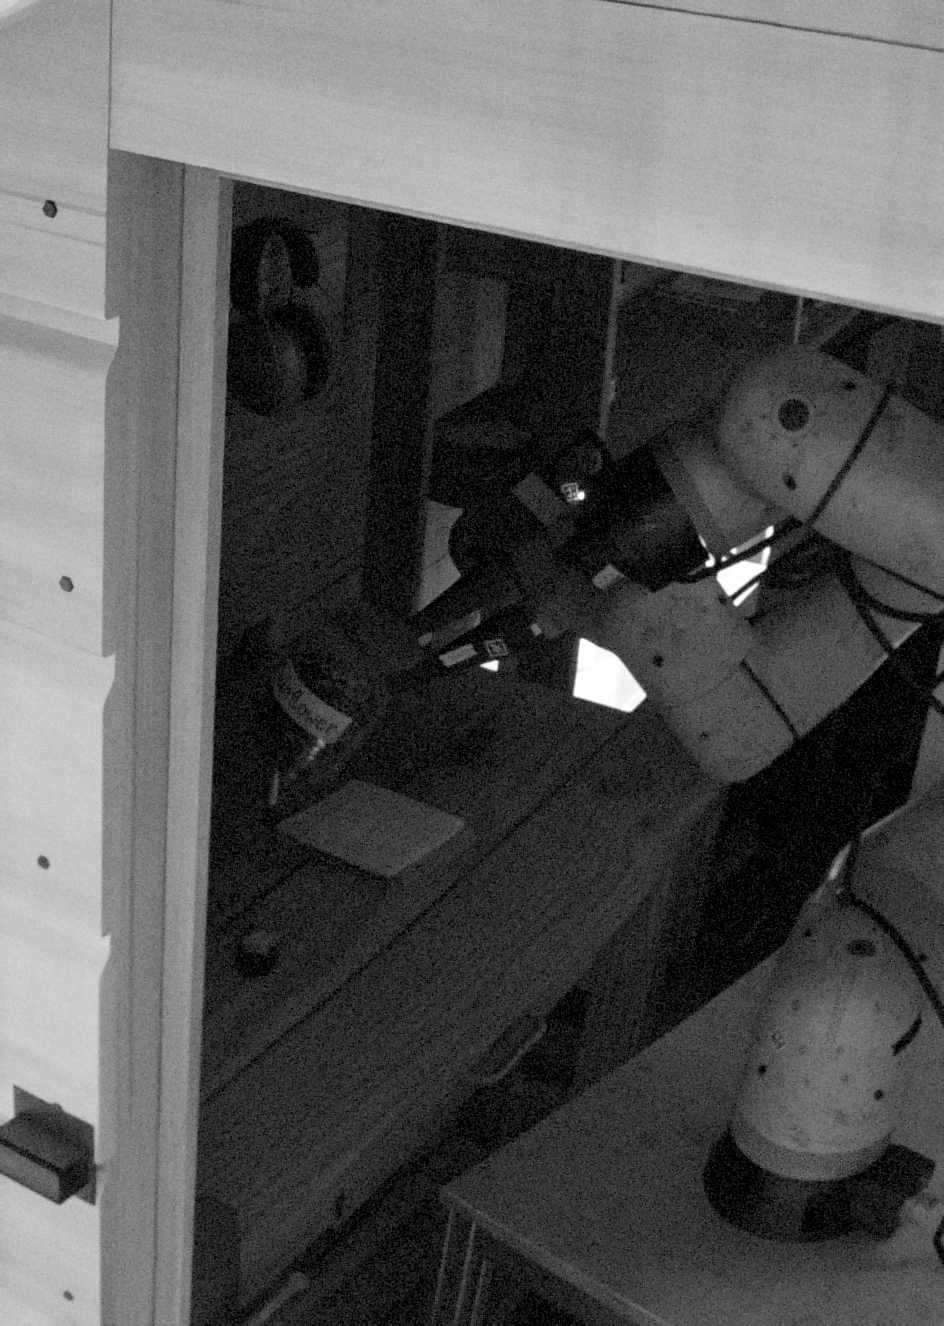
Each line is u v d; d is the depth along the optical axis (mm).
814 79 469
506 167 525
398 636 1415
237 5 568
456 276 2443
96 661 659
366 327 2277
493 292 2538
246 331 1918
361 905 1667
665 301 2852
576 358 2070
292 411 2075
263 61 566
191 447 656
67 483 642
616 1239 1306
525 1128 2487
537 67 514
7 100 627
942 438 1201
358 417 2300
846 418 1202
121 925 688
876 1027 1240
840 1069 1249
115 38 597
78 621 651
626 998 1979
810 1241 1279
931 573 1186
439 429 2339
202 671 674
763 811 3243
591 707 2028
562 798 1845
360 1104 1389
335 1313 1891
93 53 602
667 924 1956
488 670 2111
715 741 1514
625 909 1834
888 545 1192
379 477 2249
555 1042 2678
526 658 2171
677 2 487
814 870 3117
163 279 641
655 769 1895
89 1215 716
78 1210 719
